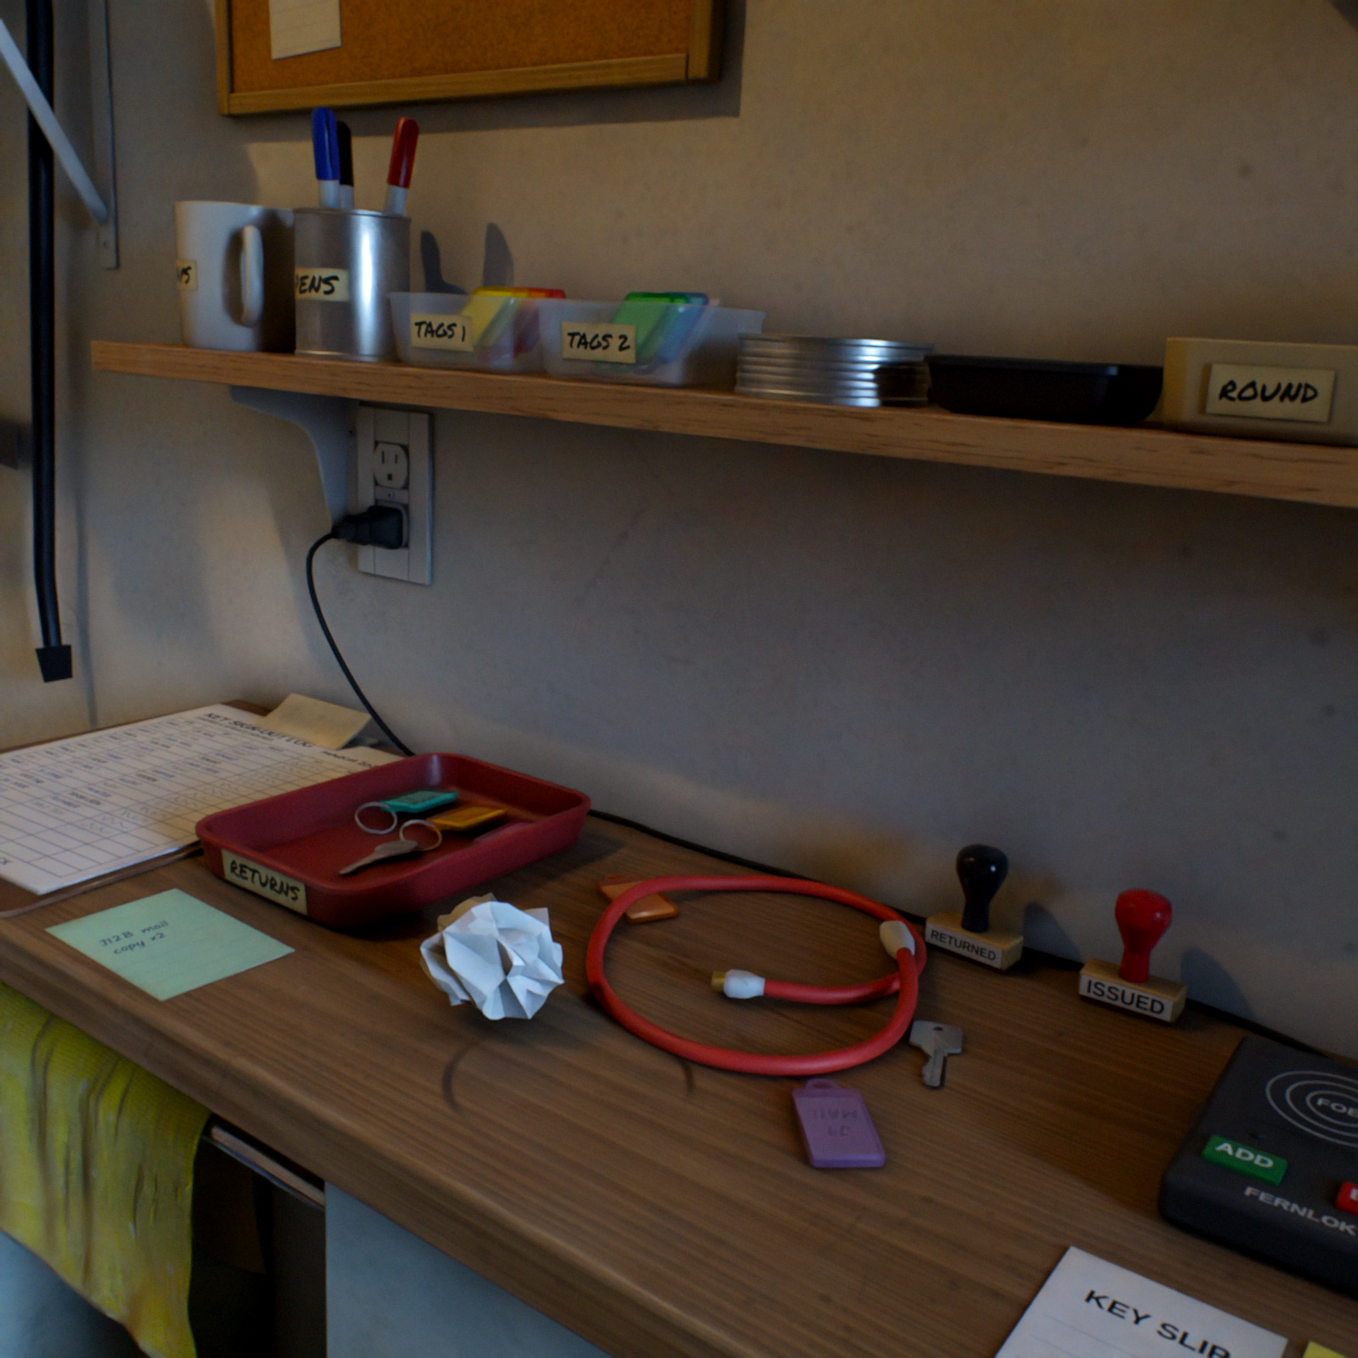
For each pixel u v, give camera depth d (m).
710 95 0.715
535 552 0.846
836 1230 0.464
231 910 0.683
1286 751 0.598
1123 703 0.638
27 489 1.197
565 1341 0.487
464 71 0.801
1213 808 0.621
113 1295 0.772
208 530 1.047
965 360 0.553
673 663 0.795
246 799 0.825
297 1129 0.528
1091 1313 0.430
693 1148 0.506
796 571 0.734
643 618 0.803
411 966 0.635
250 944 0.647
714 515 0.759
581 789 0.857
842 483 0.707
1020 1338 0.417
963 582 0.676
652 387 0.658
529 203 0.800
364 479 0.922
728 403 0.604
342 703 0.985
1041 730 0.665
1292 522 0.580
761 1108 0.535
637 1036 0.584
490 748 0.900
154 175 1.010
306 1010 0.590
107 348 0.884
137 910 0.676
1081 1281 0.444
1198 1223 0.466
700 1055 0.560
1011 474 0.651
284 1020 0.580
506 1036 0.578
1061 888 0.673
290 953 0.641
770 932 0.693
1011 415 0.555
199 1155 0.753
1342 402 0.471
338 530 0.874
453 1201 0.477
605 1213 0.466
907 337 0.671
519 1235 0.458
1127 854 0.649
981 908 0.667
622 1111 0.527
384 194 0.871
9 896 0.678
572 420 0.659
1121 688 0.637
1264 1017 0.624
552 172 0.786
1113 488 0.623
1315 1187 0.466
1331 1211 0.453
